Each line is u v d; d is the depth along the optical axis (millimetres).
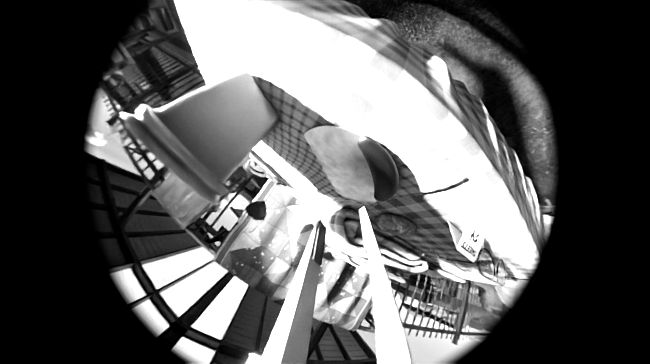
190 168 92
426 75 102
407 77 77
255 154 420
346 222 326
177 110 86
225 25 100
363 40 84
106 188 2097
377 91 96
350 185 217
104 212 1789
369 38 92
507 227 99
